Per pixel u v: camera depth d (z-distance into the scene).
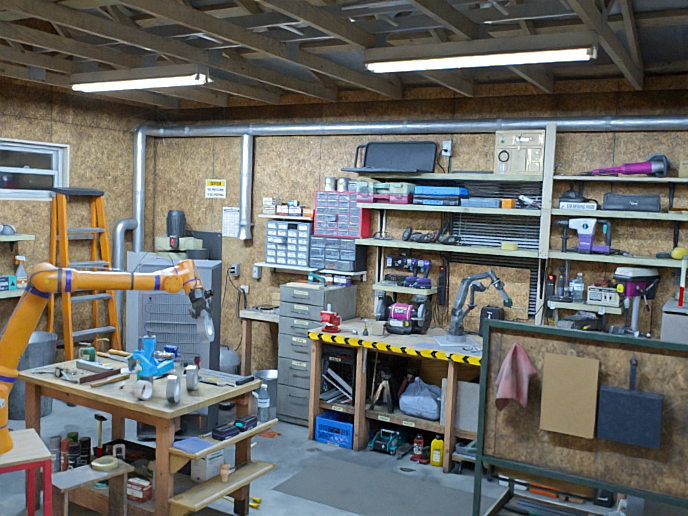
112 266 6.472
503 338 2.751
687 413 2.431
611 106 4.819
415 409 4.968
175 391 3.436
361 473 4.677
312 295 5.476
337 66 4.697
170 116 6.878
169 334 5.042
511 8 3.406
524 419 2.725
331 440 5.212
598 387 2.578
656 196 4.466
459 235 5.194
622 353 2.530
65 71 4.938
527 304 5.173
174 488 3.805
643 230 4.756
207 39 4.376
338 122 5.804
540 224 5.182
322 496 4.286
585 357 2.596
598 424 2.542
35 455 3.039
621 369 2.534
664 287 4.707
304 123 5.969
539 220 5.131
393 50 3.714
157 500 3.433
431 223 5.539
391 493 4.375
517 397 2.691
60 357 6.176
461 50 3.525
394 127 5.522
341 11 3.504
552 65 4.953
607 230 4.640
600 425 2.539
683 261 4.196
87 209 6.312
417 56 3.647
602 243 4.895
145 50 4.647
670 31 4.274
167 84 4.649
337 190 5.959
